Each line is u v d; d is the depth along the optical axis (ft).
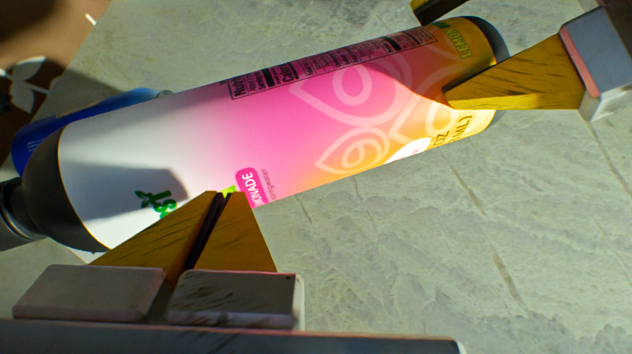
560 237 0.762
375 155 0.428
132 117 0.375
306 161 0.397
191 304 0.199
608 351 0.706
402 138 0.421
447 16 0.908
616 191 0.762
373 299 0.801
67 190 0.346
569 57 0.311
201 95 0.389
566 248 0.756
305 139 0.384
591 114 0.336
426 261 0.798
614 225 0.750
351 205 0.852
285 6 0.995
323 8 0.973
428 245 0.804
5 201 0.382
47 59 1.022
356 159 0.421
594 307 0.726
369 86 0.392
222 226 0.281
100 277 0.213
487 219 0.794
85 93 1.050
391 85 0.395
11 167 1.042
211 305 0.199
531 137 0.814
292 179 0.408
